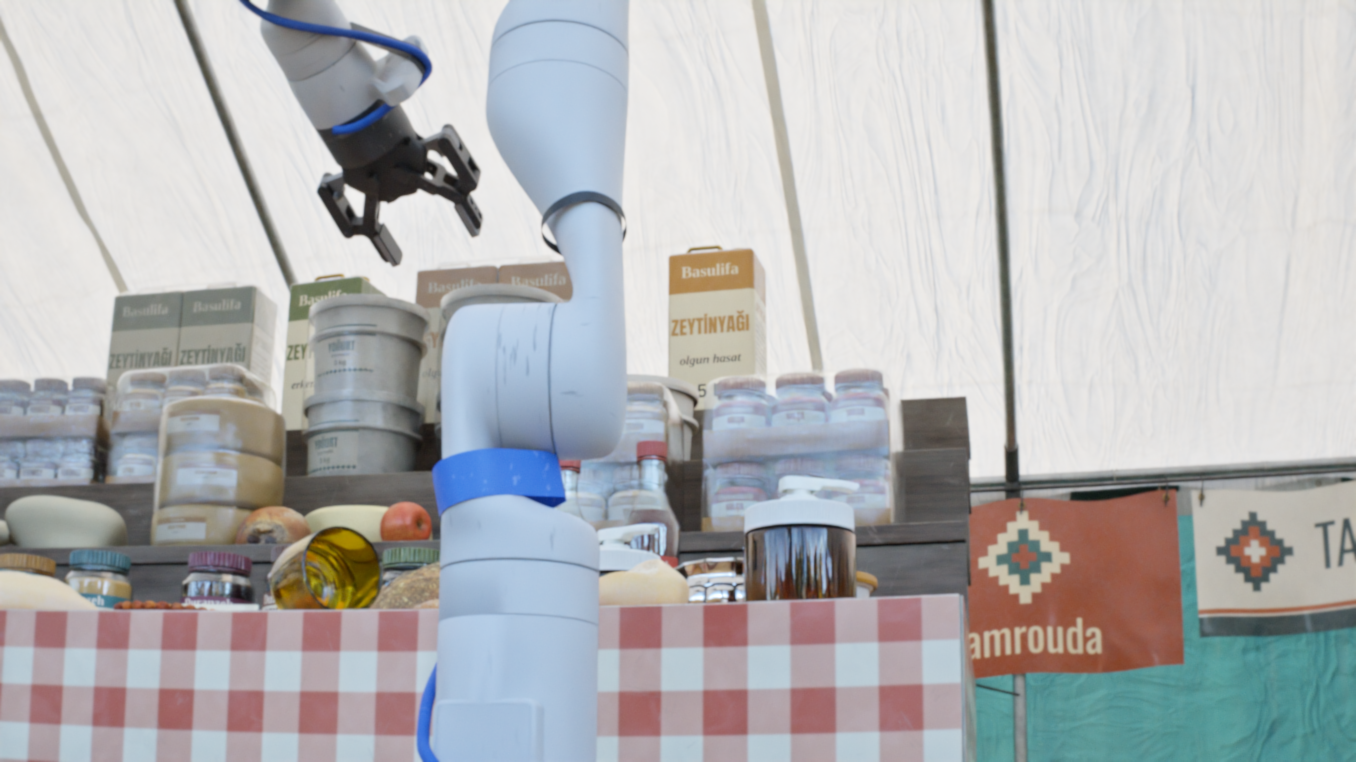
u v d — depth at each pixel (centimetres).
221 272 470.8
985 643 472.3
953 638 116.3
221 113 422.1
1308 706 454.3
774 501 131.5
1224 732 459.1
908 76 396.9
